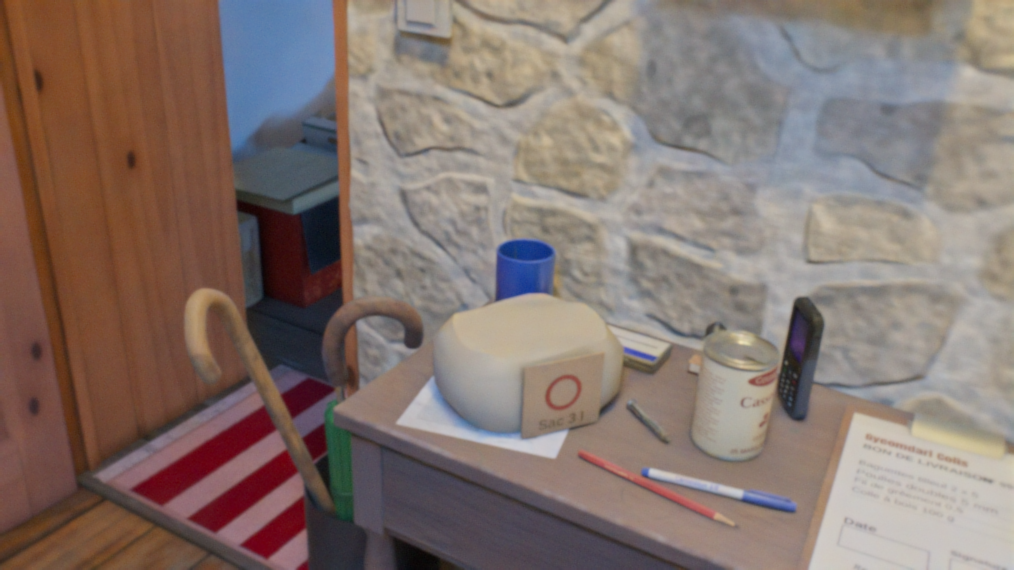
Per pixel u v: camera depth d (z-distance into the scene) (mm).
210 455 2177
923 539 841
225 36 3018
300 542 1924
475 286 1313
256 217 2839
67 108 1843
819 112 994
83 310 1994
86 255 1967
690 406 1032
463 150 1239
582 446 952
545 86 1145
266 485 2087
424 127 1256
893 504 885
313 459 2183
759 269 1090
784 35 981
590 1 1071
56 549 1877
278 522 1977
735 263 1103
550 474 907
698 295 1137
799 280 1071
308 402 2401
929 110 938
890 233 999
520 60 1147
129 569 1837
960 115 927
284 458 2180
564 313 1027
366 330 1453
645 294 1178
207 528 1949
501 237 1258
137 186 2037
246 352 1176
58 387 1988
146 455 2164
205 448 2200
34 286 1814
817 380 1098
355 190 1357
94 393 2075
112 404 2127
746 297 1108
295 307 2889
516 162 1205
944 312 998
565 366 936
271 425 2299
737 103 1032
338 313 1055
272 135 3319
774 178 1044
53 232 1870
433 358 1099
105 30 1873
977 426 1024
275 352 2632
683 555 824
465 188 1256
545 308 1036
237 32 3058
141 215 2066
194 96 2112
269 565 1860
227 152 2243
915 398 1046
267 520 1981
